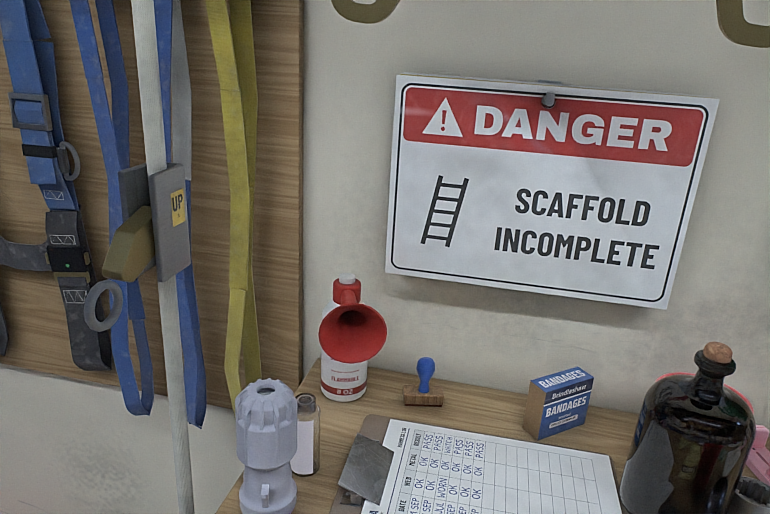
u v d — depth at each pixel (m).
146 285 0.943
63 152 0.839
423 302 0.863
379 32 0.747
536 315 0.830
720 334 0.780
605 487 0.693
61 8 0.814
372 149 0.802
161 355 0.986
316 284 0.894
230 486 1.080
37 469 1.186
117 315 0.478
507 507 0.656
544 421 0.765
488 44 0.723
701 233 0.742
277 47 0.764
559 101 0.675
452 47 0.734
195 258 0.904
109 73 0.796
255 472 0.578
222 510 0.637
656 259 0.715
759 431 0.762
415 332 0.883
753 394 0.798
